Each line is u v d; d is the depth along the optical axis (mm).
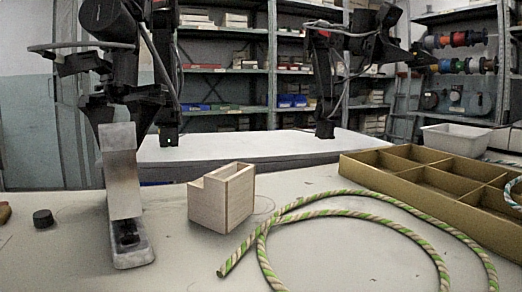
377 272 205
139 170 563
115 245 238
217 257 250
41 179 2094
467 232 222
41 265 209
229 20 2262
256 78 2596
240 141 765
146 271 223
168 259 244
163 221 323
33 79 1985
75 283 194
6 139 1958
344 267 220
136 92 339
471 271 172
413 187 311
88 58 287
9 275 184
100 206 354
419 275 188
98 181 549
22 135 2003
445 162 418
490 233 194
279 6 2346
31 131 2027
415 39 2376
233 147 693
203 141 768
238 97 2577
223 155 616
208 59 2441
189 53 2381
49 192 386
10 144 1974
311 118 2698
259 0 2238
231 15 2262
